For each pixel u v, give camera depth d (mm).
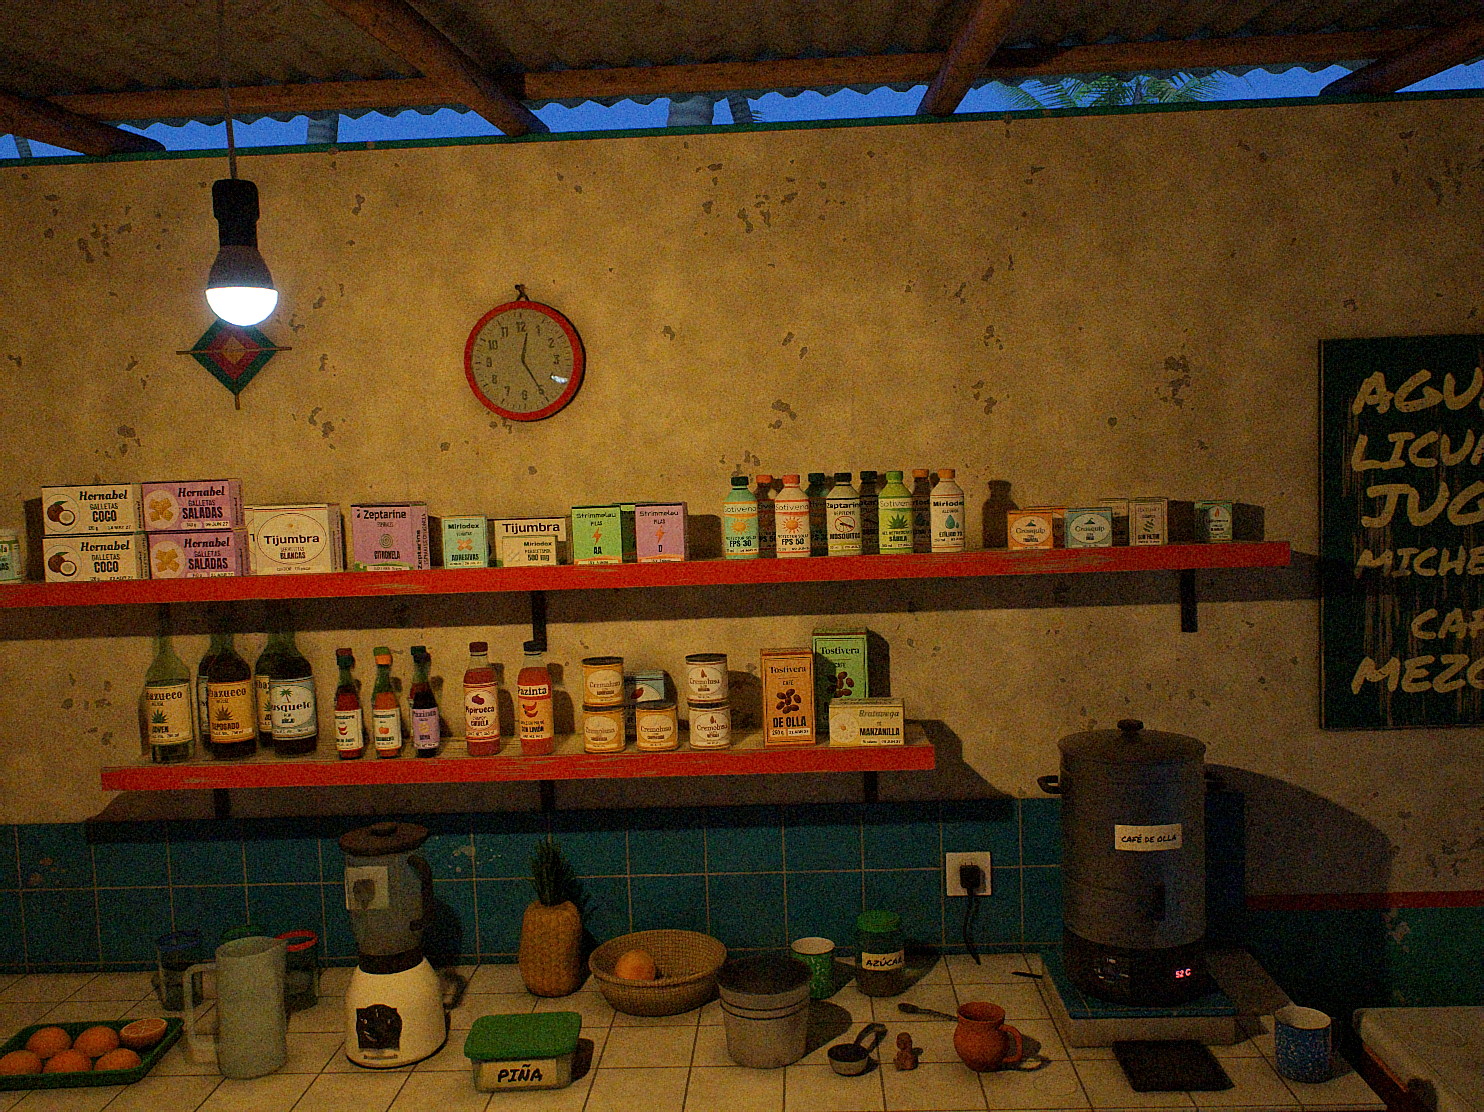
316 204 2414
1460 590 2370
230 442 2456
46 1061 2154
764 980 2161
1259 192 2346
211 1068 2110
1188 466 2390
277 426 2450
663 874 2481
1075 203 2360
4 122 2097
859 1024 2185
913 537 2254
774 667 2272
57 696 2509
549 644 2463
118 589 2238
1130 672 2424
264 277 1172
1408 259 2345
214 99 2336
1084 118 2348
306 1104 1978
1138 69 2309
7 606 2248
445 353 2427
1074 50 2271
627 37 2146
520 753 2313
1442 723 2391
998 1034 1991
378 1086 2027
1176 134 2344
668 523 2247
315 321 2432
